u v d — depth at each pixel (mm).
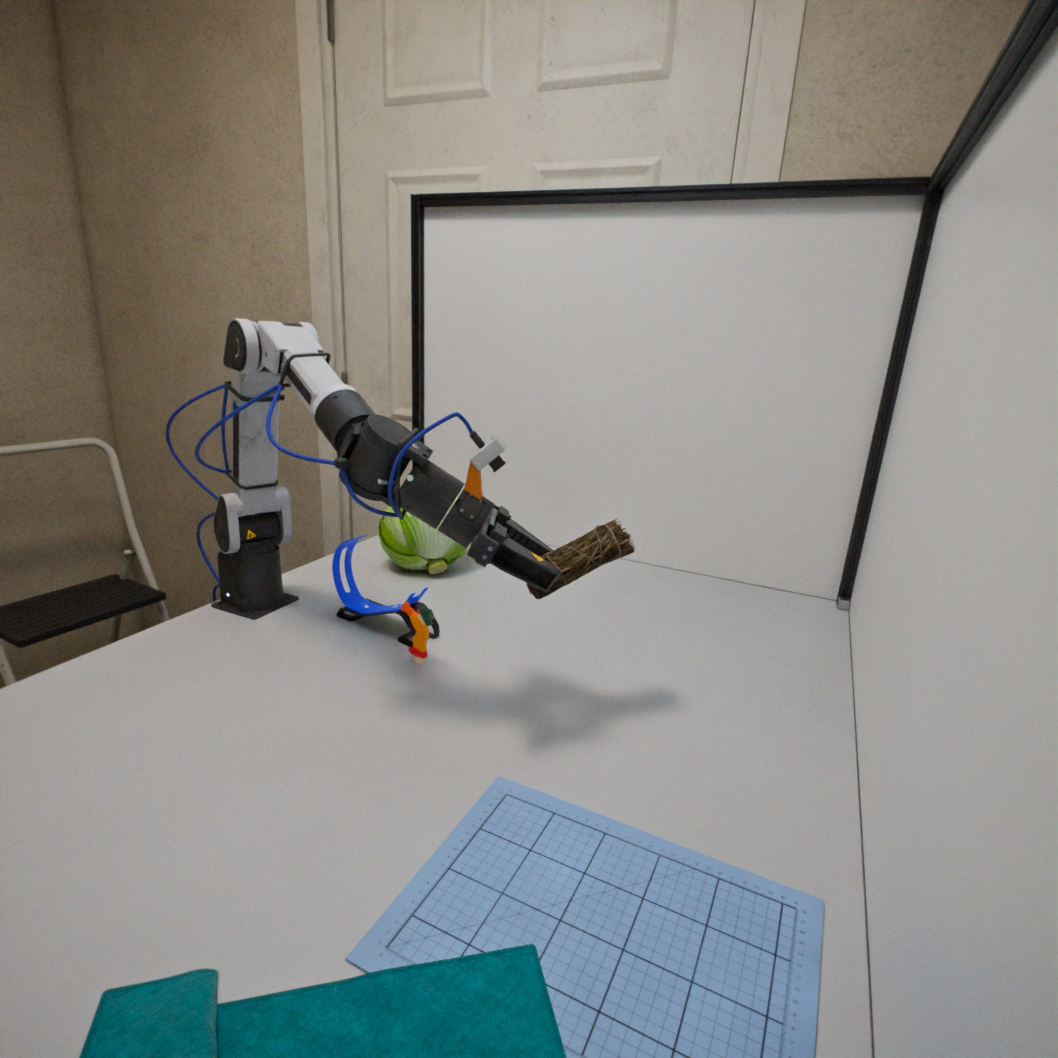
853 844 575
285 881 505
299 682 781
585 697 783
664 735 717
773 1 1031
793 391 1069
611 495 1251
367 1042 394
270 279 1610
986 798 299
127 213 1760
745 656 908
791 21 1028
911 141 1005
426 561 1109
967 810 322
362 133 1421
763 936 478
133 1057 375
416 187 1398
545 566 649
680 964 453
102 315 1910
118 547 2110
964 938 292
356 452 642
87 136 1750
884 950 429
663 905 499
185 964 437
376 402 1591
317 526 1760
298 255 1556
